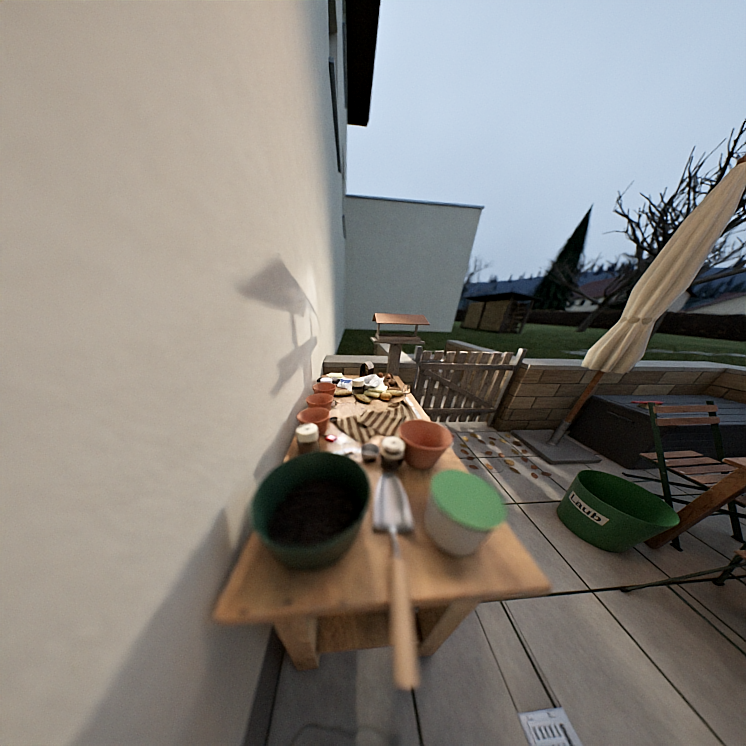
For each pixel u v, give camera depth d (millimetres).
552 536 1016
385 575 318
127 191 175
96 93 153
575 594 806
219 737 321
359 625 591
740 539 1022
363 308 6577
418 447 475
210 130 275
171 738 231
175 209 223
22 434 121
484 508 319
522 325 7097
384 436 673
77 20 142
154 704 209
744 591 832
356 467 416
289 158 617
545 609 761
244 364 375
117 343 170
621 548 926
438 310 6786
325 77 1341
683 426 1265
